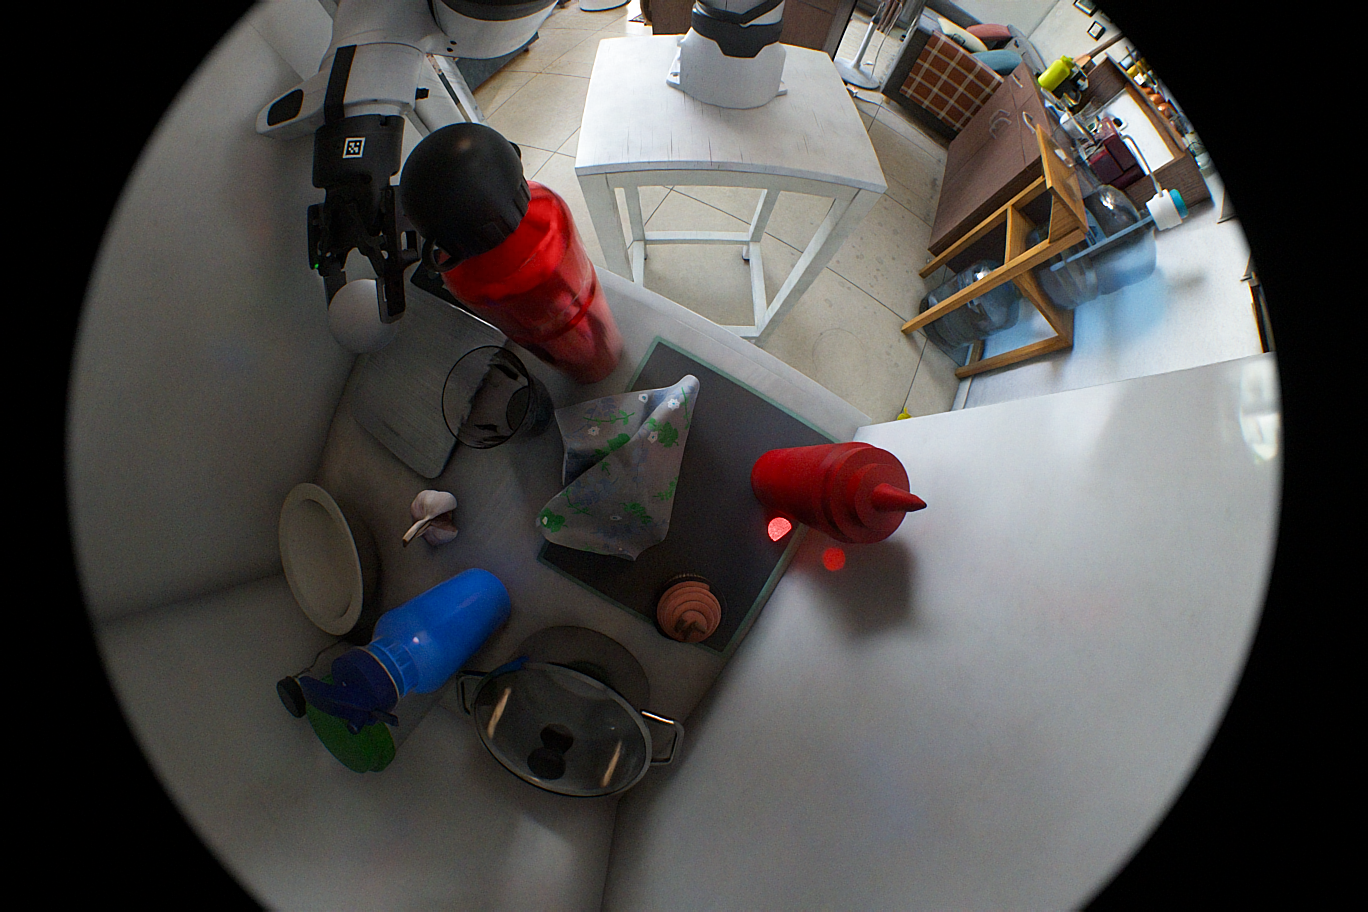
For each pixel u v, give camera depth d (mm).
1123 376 416
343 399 334
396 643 181
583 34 1240
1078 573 71
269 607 237
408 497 332
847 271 1206
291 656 216
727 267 1205
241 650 158
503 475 333
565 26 1244
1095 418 82
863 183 365
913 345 1201
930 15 817
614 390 334
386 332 221
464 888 121
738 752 211
